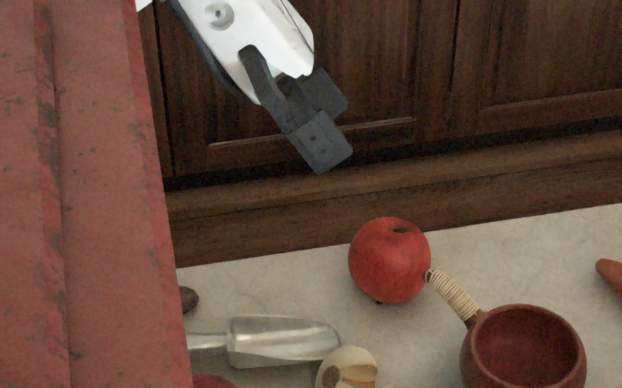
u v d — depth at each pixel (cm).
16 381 33.9
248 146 229.6
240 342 98.1
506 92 233.0
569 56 229.6
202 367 96.7
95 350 36.3
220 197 240.7
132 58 47.2
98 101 45.0
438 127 235.7
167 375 35.5
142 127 44.1
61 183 41.7
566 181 242.9
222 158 230.4
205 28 78.7
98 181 41.8
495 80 230.6
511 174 244.7
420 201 239.2
